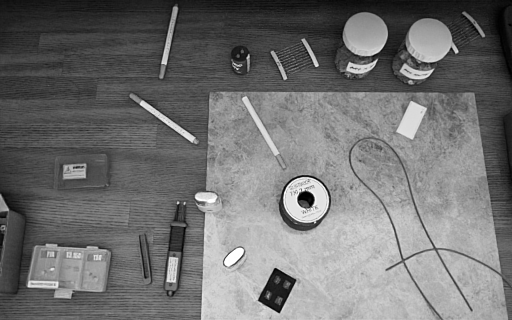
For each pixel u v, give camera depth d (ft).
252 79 2.600
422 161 2.450
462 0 2.752
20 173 2.432
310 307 2.227
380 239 2.326
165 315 2.219
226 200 2.385
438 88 2.585
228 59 2.638
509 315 2.221
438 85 2.590
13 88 2.581
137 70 2.616
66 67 2.621
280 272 2.246
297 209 2.197
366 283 2.261
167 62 2.632
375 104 2.549
